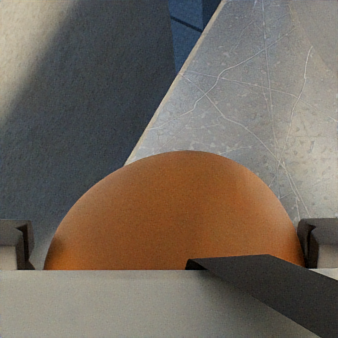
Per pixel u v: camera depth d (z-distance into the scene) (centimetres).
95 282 7.7
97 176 72.6
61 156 60.2
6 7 40.2
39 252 66.8
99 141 67.8
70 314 7.0
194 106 31.1
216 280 7.8
